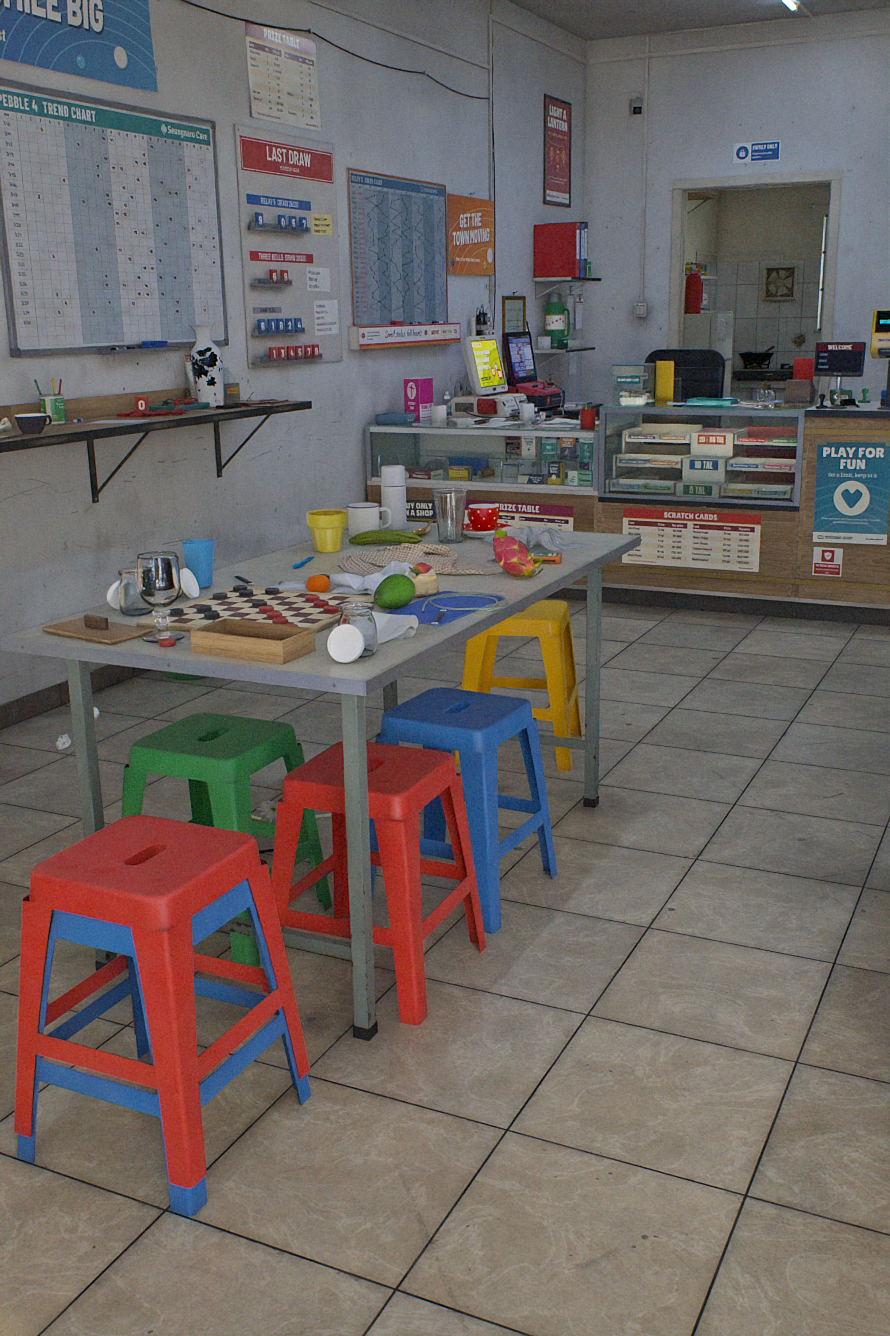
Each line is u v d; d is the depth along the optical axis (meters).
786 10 7.630
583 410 5.835
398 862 2.428
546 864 3.133
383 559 3.076
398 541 3.313
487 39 7.087
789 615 5.626
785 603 5.620
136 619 2.566
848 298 8.108
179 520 5.057
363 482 6.348
